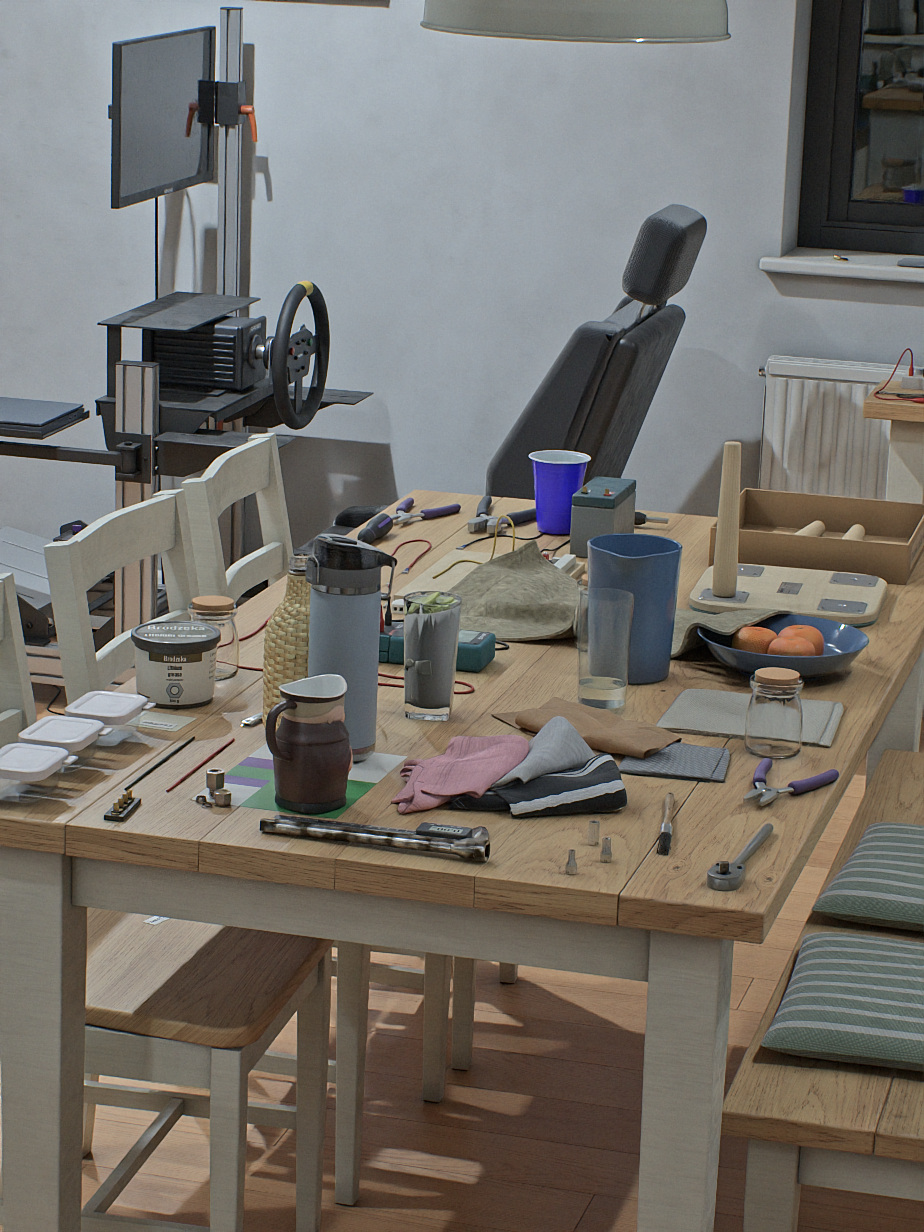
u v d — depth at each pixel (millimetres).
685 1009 3162
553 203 6498
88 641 4049
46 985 3360
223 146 6559
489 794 3357
